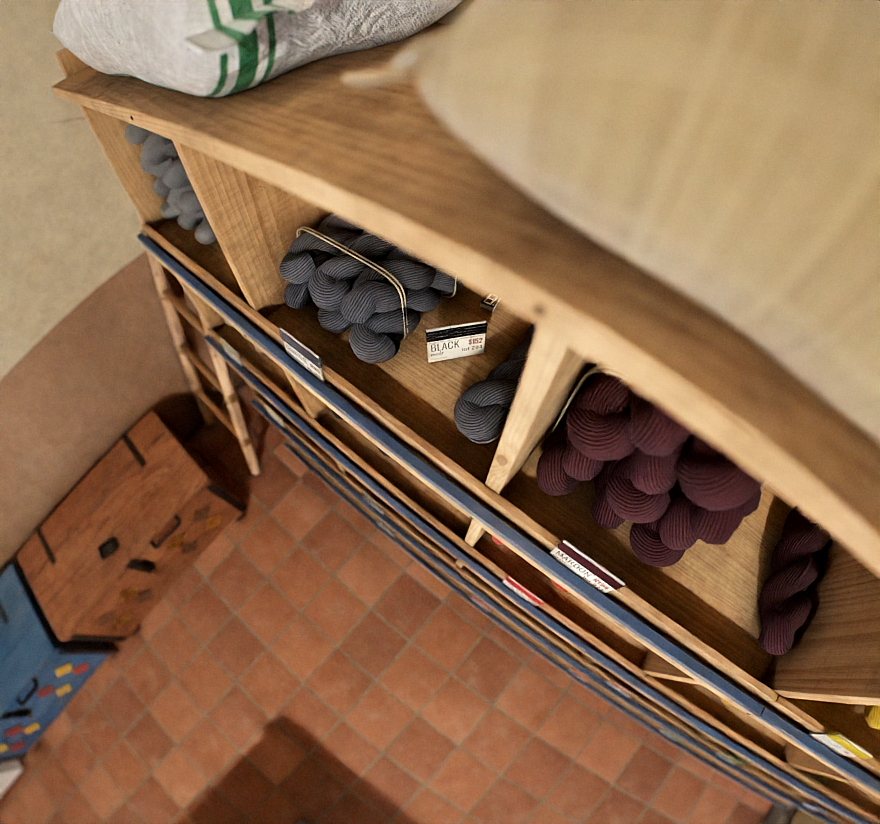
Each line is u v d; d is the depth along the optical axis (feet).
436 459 1.765
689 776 4.311
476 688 5.037
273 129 0.834
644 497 1.363
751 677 1.318
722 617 1.536
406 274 1.808
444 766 4.527
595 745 4.633
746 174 0.322
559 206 0.533
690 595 1.587
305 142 0.794
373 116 0.853
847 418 0.503
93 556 4.160
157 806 3.884
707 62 0.269
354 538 5.962
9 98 1.973
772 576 1.496
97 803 3.720
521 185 0.544
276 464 6.451
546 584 2.841
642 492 1.373
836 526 0.470
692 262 0.460
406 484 3.169
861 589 1.179
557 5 0.305
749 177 0.322
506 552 2.946
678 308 0.583
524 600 2.744
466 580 4.073
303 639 5.265
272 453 6.541
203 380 6.233
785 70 0.234
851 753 1.080
